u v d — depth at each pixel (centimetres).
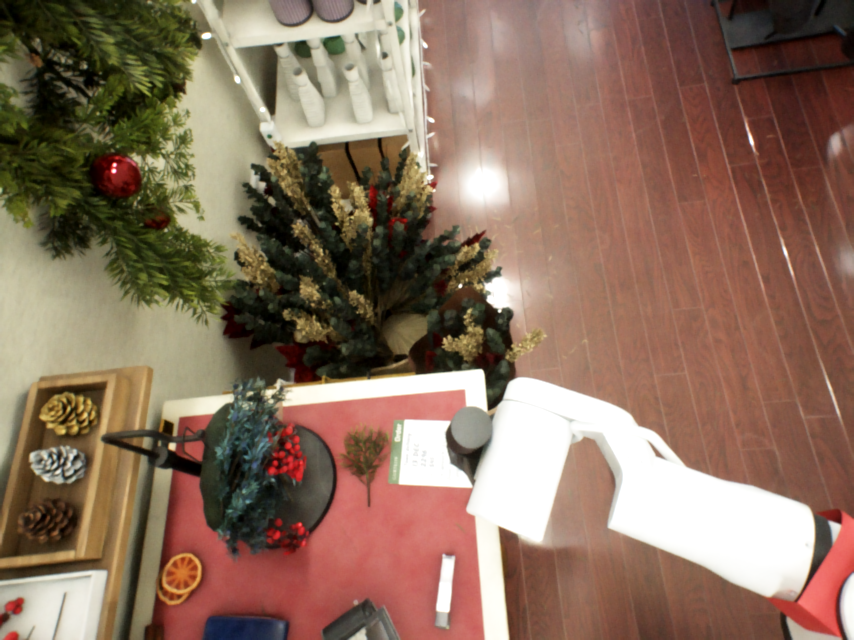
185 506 100.5
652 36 218.5
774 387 169.1
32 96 89.0
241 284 141.0
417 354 132.7
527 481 51.7
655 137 203.1
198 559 95.6
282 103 171.6
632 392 172.7
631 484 50.4
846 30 208.0
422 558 93.3
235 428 76.4
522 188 201.8
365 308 139.2
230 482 77.8
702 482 50.5
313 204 162.9
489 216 199.3
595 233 192.6
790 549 47.1
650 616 152.5
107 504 75.4
